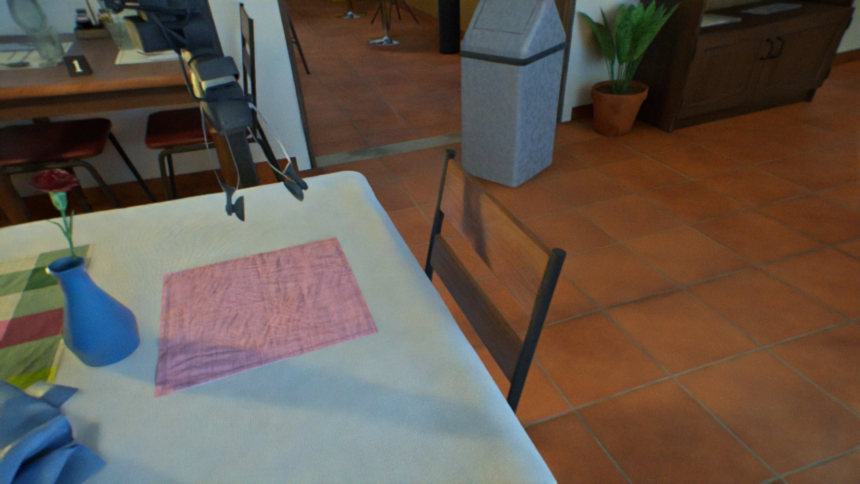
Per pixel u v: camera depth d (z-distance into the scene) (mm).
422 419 568
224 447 552
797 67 3199
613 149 2996
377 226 895
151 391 620
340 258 830
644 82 3236
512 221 718
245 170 1255
